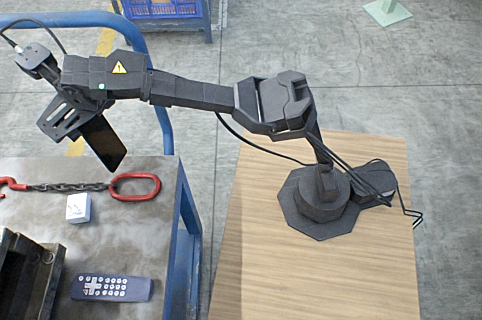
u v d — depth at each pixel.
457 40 1.889
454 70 1.783
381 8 2.021
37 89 1.810
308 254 0.874
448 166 1.511
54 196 0.801
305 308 0.812
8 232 0.589
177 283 1.111
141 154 1.591
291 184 0.962
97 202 0.790
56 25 0.591
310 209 0.868
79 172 0.830
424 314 1.224
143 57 0.532
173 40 1.960
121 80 0.514
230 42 1.938
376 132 1.610
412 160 1.531
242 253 0.881
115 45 1.955
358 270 0.851
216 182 1.508
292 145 1.036
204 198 1.472
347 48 1.885
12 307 0.581
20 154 1.612
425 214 1.406
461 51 1.847
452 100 1.688
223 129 1.646
